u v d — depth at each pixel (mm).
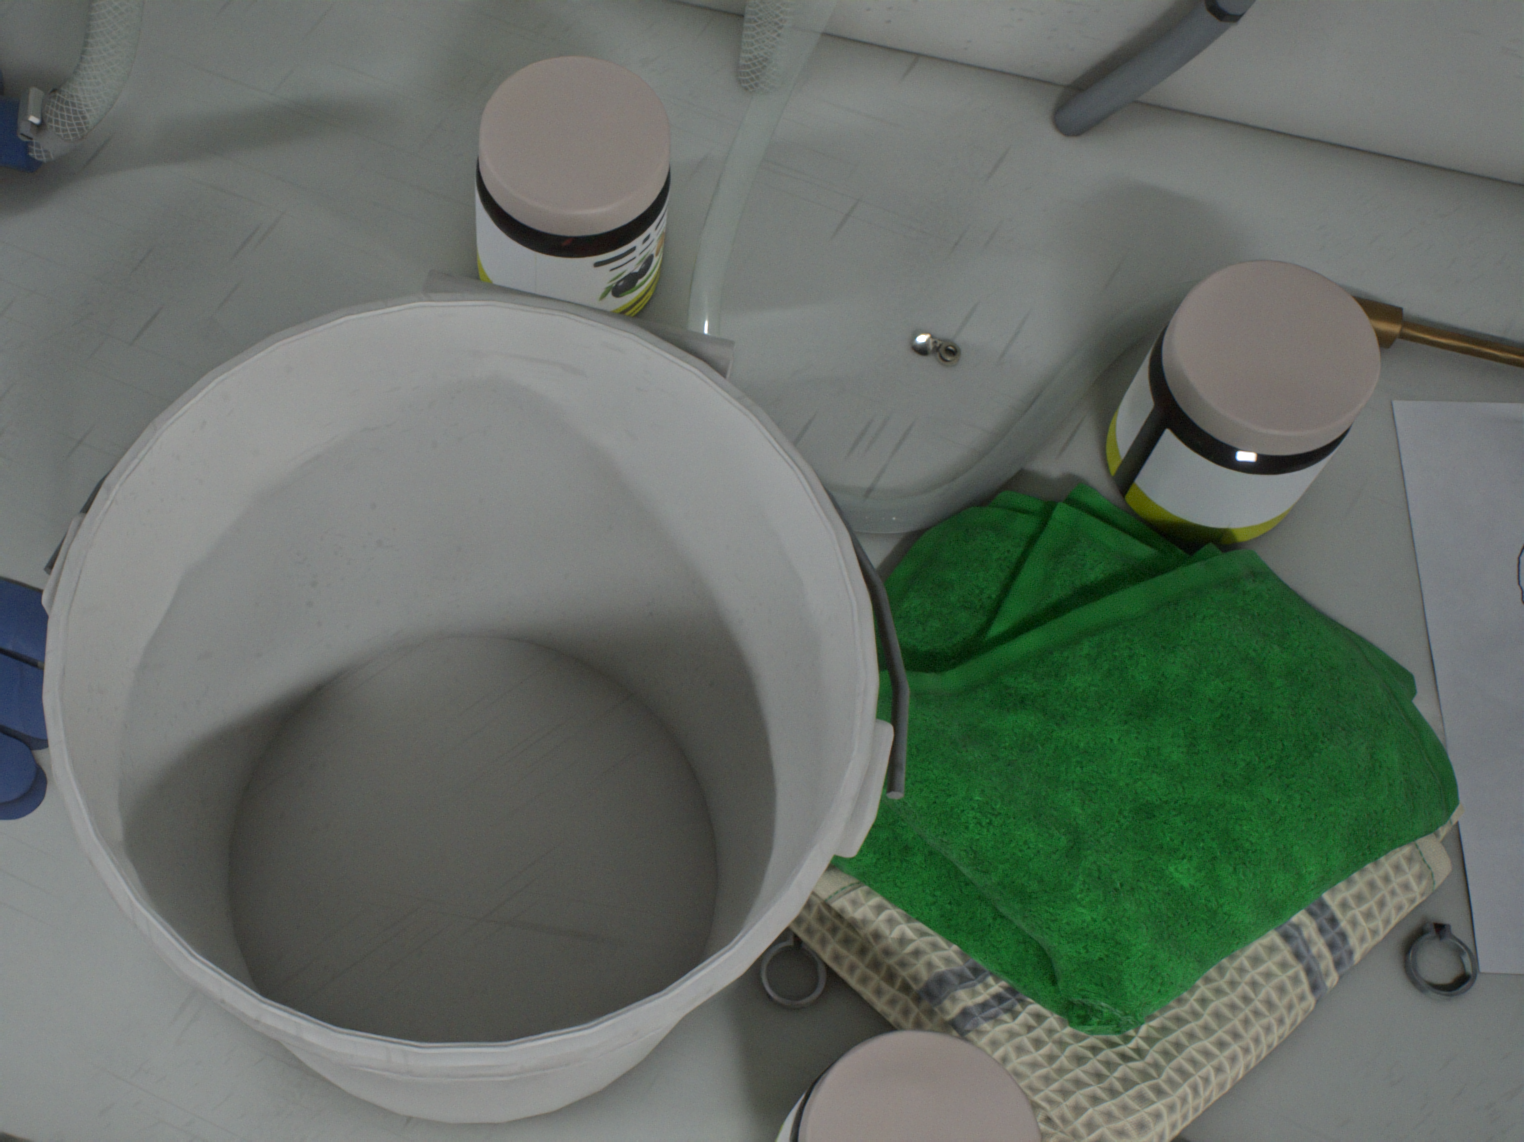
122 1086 657
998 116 798
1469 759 690
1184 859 624
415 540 650
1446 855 664
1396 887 657
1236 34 751
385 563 658
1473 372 750
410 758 694
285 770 693
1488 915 669
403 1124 651
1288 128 787
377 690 704
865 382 753
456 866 678
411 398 582
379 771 692
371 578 663
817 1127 567
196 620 603
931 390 751
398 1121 651
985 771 632
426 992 662
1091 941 607
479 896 674
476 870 678
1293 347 661
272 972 666
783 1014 662
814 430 746
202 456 555
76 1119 653
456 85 809
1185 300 669
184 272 777
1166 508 709
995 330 761
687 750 688
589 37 817
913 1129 566
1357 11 725
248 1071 658
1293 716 644
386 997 662
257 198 790
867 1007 662
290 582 638
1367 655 677
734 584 591
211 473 564
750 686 610
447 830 683
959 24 787
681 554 608
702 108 802
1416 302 762
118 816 532
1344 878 641
